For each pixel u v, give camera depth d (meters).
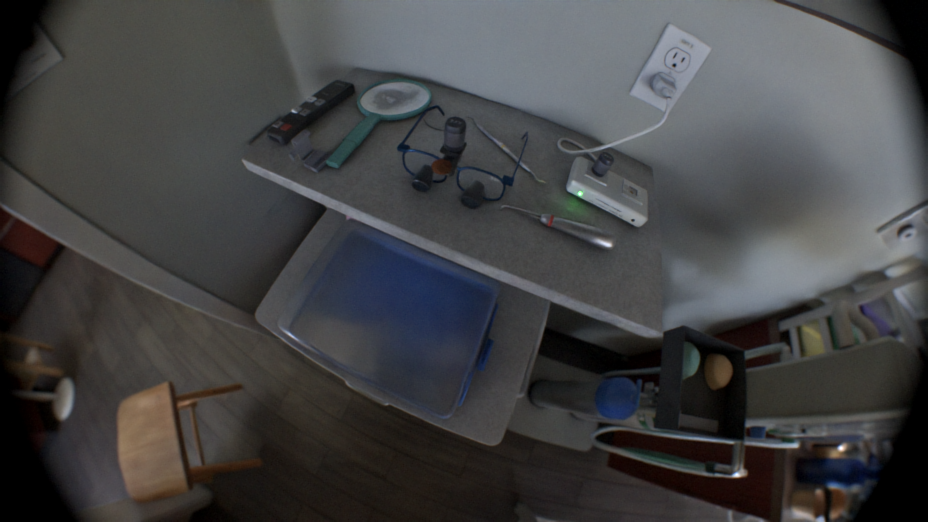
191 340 1.013
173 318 1.043
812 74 0.152
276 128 0.312
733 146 0.285
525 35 0.311
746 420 0.230
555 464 0.966
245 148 0.597
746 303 0.515
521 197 0.311
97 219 0.266
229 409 0.895
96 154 0.236
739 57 0.199
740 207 0.348
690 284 0.568
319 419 0.969
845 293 0.304
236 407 0.909
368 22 0.364
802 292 0.384
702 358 0.316
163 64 0.298
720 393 0.285
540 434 0.943
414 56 0.399
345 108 0.373
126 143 0.288
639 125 0.345
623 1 0.224
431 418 0.373
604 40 0.273
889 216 0.161
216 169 0.530
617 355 1.196
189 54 0.339
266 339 1.111
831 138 0.179
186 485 0.423
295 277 0.465
